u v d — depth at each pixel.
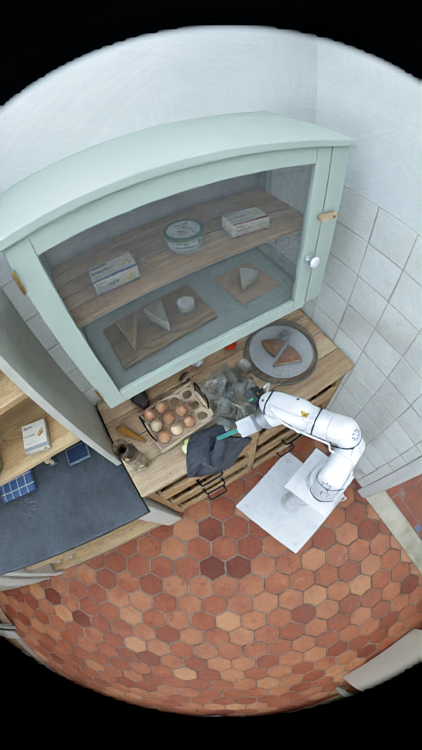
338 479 0.755
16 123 0.304
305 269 0.795
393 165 0.611
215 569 1.621
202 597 1.516
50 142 0.421
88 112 0.410
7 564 0.854
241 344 1.366
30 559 0.893
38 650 0.988
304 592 1.507
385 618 1.296
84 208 0.362
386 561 1.553
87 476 1.111
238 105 0.577
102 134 0.486
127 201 0.395
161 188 0.409
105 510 1.041
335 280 1.145
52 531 0.977
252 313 0.840
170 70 0.398
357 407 1.448
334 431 0.764
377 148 0.612
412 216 0.674
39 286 0.412
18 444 0.827
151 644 1.291
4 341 0.524
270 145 0.420
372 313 1.054
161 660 1.210
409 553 1.555
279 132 0.461
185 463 1.104
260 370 1.296
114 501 1.062
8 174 0.414
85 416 0.979
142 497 1.106
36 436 0.815
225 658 1.243
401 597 1.372
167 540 1.722
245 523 1.778
